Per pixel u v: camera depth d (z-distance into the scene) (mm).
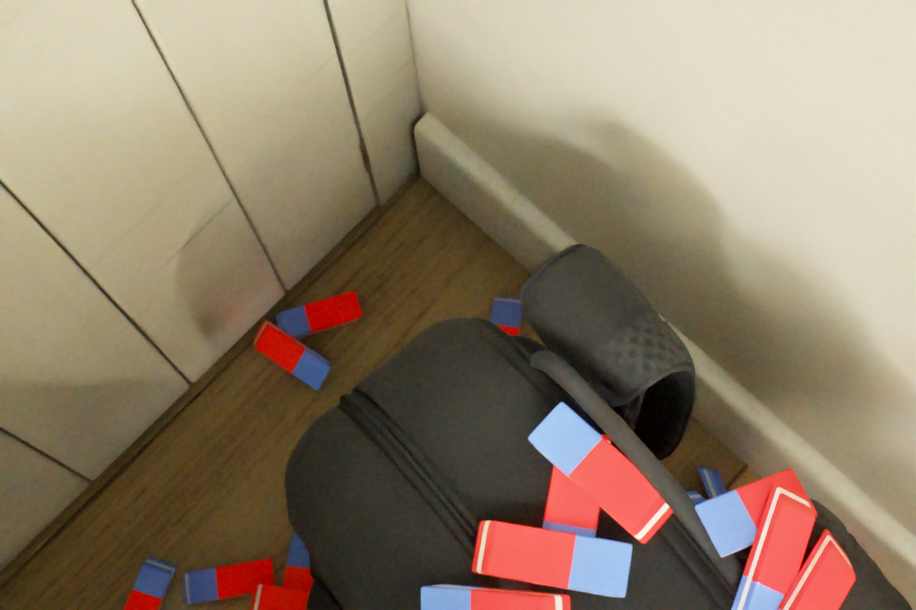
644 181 823
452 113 996
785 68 602
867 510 962
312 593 869
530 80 834
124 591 1040
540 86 830
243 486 1060
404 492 634
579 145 857
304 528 687
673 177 786
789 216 713
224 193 873
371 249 1110
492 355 657
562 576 593
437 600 609
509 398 638
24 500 971
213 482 1061
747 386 975
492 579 614
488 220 1079
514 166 984
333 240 1084
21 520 992
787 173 677
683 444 1069
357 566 643
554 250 1014
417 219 1116
